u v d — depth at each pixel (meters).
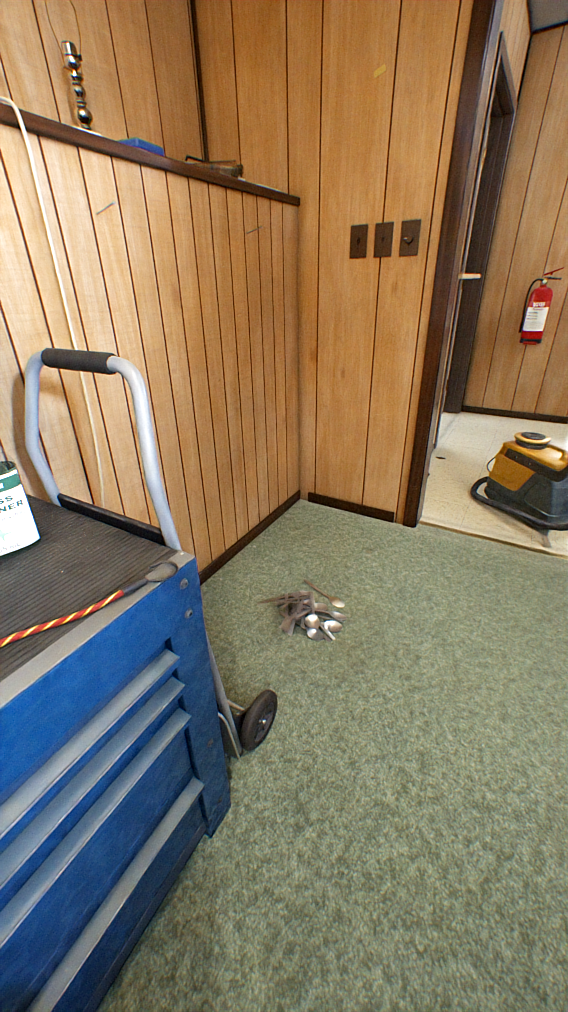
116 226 1.024
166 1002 0.703
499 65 2.120
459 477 2.493
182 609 0.622
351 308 1.737
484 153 2.864
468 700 1.175
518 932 0.764
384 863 0.852
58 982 0.565
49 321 0.935
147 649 0.572
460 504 2.197
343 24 1.382
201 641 0.689
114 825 0.613
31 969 0.536
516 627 1.415
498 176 2.878
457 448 2.915
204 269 1.311
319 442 2.087
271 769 1.022
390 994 0.703
